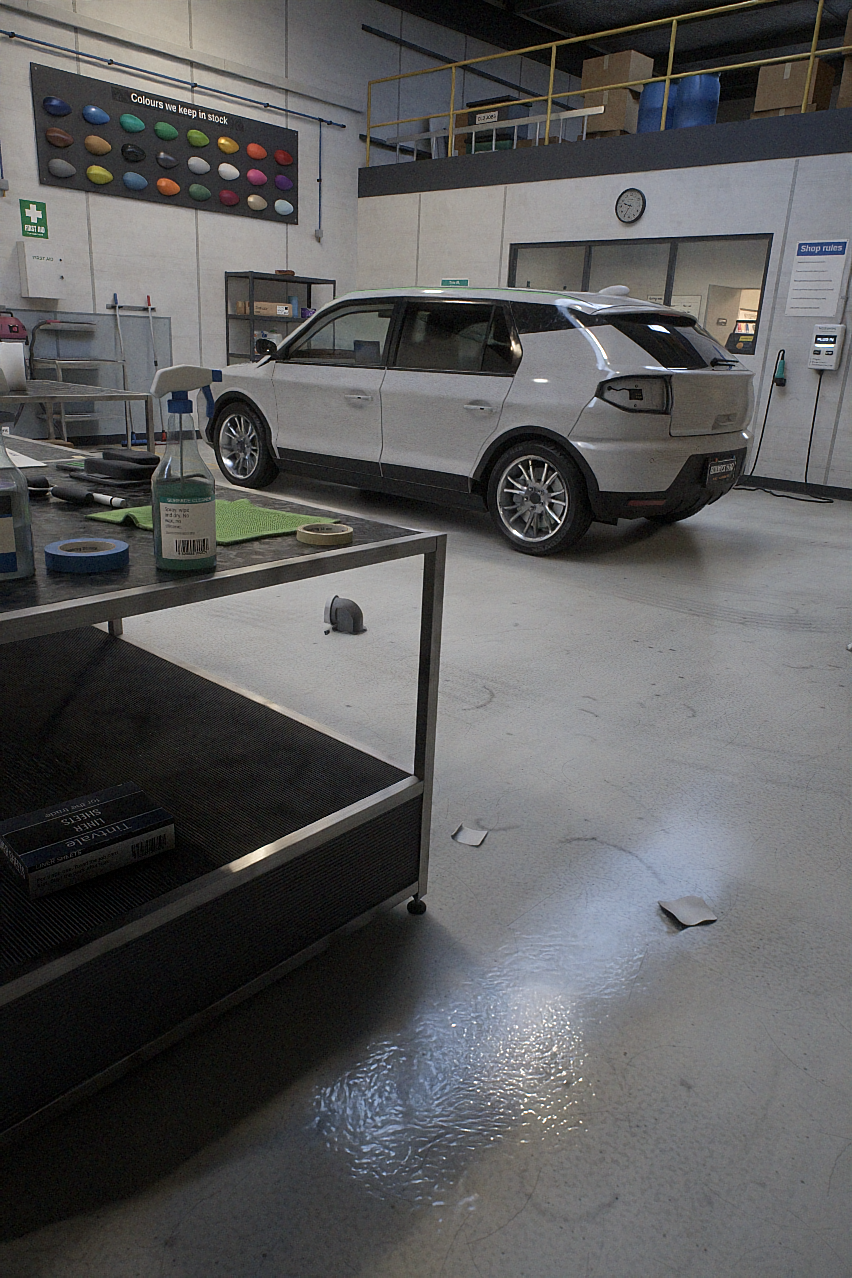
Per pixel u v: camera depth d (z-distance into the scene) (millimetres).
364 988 1656
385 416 5622
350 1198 1252
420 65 10770
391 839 1752
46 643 2429
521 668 3322
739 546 5593
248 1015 1578
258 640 3493
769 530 6146
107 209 8379
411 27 10526
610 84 8827
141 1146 1317
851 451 7493
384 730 2746
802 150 7262
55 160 7876
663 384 4698
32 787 1676
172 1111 1378
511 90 12058
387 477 5755
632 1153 1342
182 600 1235
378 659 3347
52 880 1363
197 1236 1190
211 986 1475
